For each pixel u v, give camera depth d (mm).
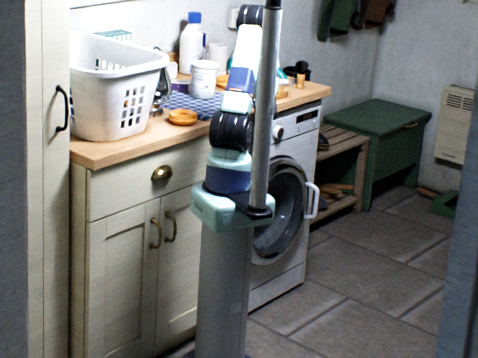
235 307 2774
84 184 2676
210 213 2626
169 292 3090
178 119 2951
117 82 2683
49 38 2502
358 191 4521
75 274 2804
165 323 3117
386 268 3988
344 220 4471
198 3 3732
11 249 1867
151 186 2874
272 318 3526
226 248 2700
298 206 3550
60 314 2820
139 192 2837
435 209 4604
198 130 2953
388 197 4791
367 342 3393
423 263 4054
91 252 2739
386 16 4882
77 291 2815
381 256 4101
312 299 3686
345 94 4829
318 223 4421
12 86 1760
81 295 2804
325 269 3950
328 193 4466
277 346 3335
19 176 1832
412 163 4829
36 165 2585
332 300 3687
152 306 3037
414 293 3780
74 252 2784
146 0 3495
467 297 886
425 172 4908
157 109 3042
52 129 2596
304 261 3761
